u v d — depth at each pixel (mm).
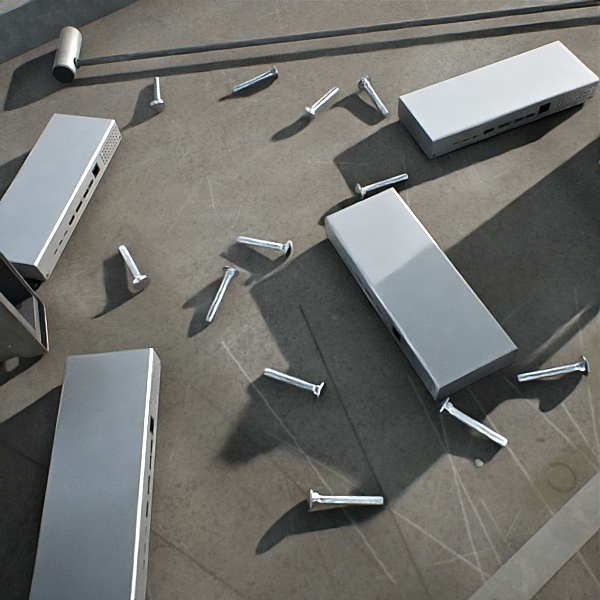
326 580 546
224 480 600
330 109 861
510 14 916
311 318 687
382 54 914
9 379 677
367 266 672
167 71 933
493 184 767
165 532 578
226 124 862
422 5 968
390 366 649
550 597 525
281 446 613
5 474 620
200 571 558
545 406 613
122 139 862
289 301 701
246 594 545
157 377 648
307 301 699
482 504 569
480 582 535
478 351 609
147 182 816
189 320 698
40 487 611
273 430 622
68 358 642
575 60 819
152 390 626
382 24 919
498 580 534
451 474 586
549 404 614
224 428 628
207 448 618
